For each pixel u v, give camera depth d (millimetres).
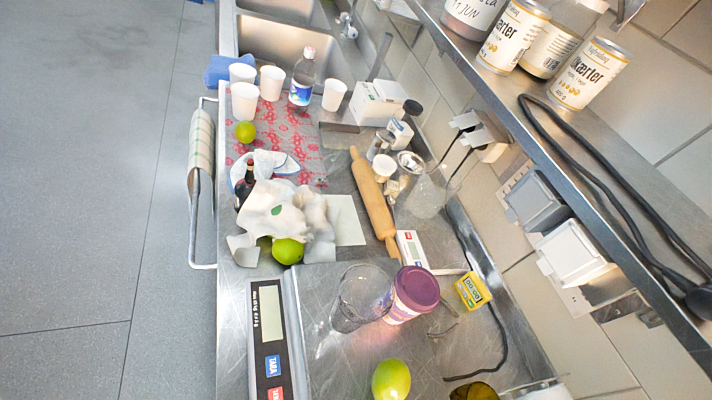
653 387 543
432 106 1112
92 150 1737
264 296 578
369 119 1137
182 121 2097
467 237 919
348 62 1490
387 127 1099
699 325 299
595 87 545
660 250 366
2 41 2020
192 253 662
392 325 580
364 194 876
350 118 1158
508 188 813
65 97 1904
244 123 856
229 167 823
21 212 1420
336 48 1596
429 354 568
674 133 520
